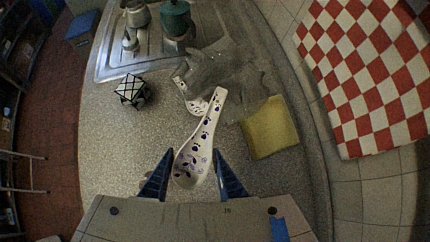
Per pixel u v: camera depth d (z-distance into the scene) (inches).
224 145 14.38
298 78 14.89
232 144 14.45
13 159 37.29
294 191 13.07
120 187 12.55
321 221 11.04
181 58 17.26
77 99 52.63
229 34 18.98
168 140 14.29
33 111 49.39
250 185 13.24
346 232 8.02
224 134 14.73
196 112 14.33
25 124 46.82
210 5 21.52
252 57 17.78
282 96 15.39
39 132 46.54
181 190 12.88
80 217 38.06
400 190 3.87
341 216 9.19
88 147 13.51
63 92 53.38
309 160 13.62
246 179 13.42
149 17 18.94
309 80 13.27
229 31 19.18
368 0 3.31
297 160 14.12
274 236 2.63
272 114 14.96
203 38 18.80
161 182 5.40
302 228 2.70
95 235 2.33
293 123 15.01
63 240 31.06
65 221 36.29
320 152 12.47
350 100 6.45
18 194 34.69
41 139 45.69
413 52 1.97
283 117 14.49
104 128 14.28
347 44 5.72
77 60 59.18
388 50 3.34
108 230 2.56
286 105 15.31
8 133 37.55
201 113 13.97
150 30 19.08
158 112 15.13
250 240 2.63
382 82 4.16
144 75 16.45
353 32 5.06
